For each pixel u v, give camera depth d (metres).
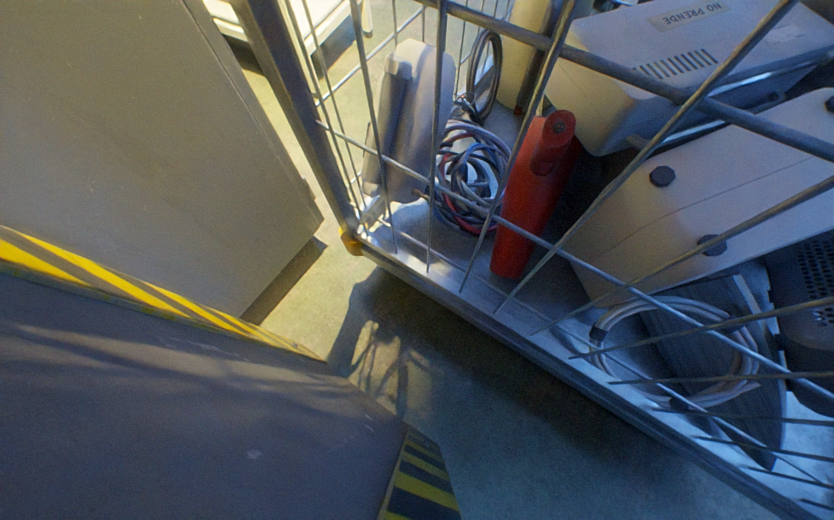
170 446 0.103
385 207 0.532
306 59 0.217
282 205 0.495
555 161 0.301
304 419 0.215
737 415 0.272
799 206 0.245
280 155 0.441
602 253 0.360
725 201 0.257
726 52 0.261
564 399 0.572
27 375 0.091
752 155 0.262
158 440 0.101
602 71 0.124
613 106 0.258
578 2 0.108
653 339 0.250
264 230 0.490
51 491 0.066
